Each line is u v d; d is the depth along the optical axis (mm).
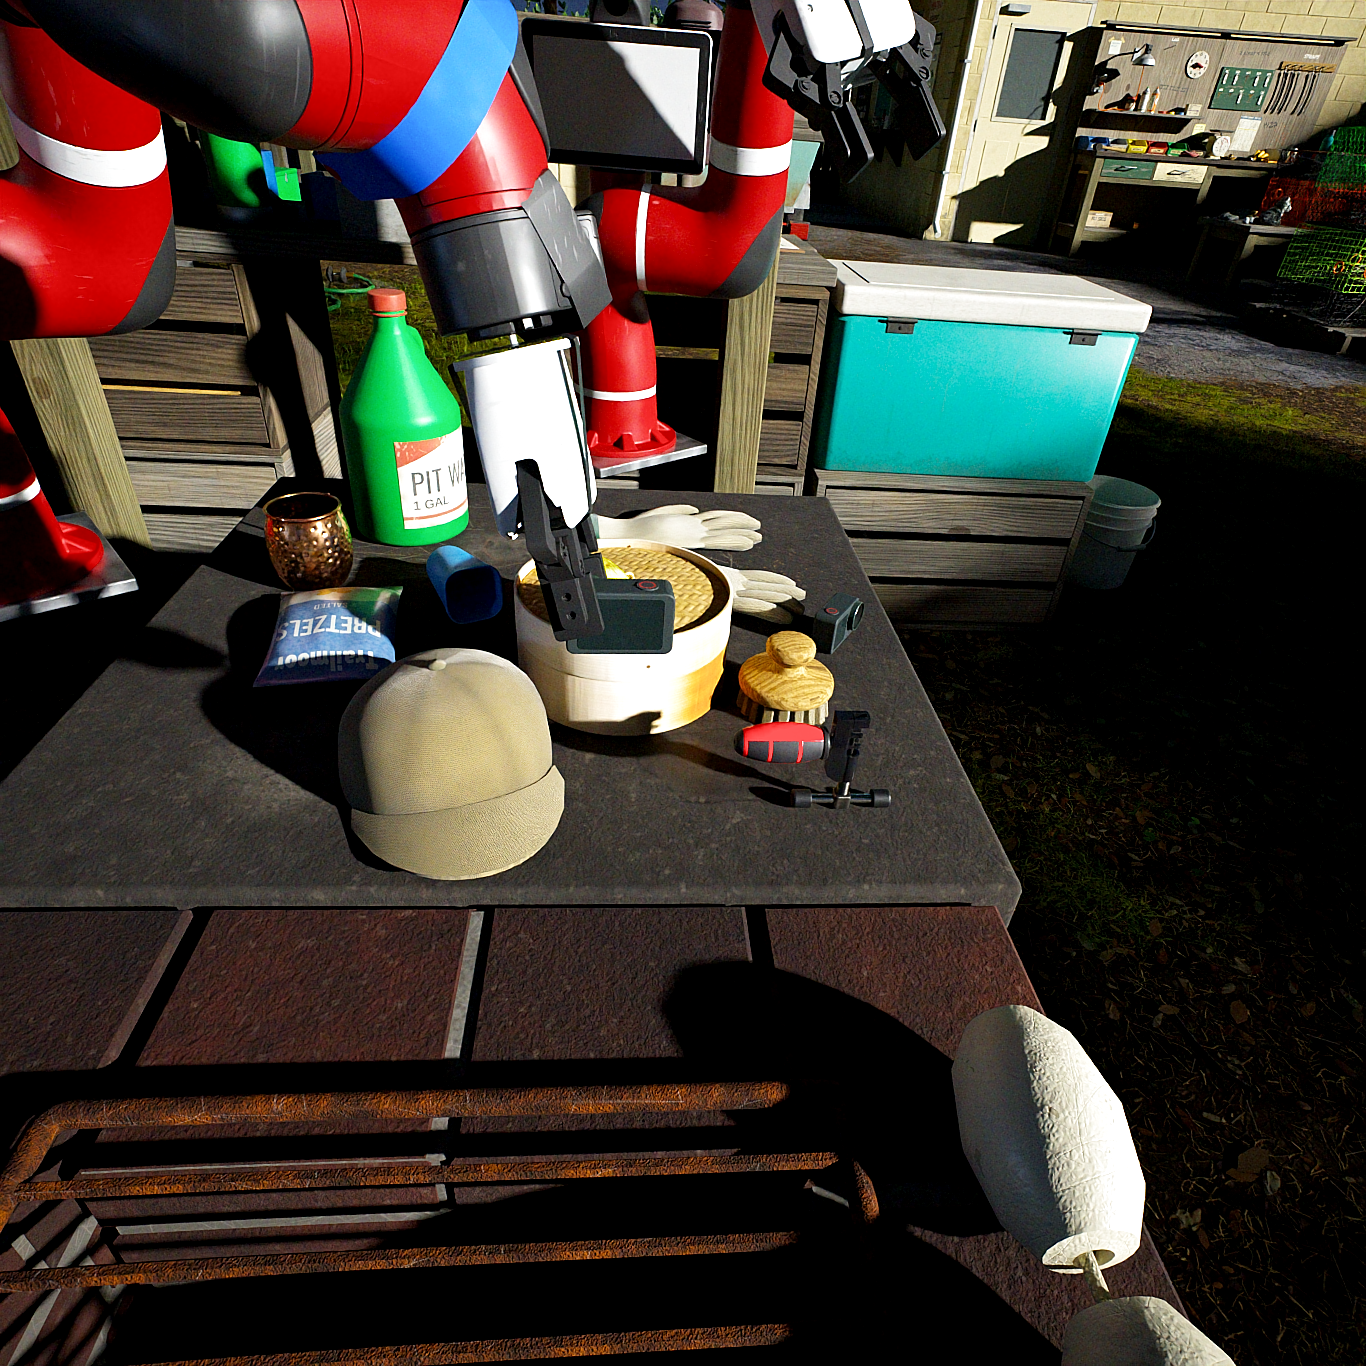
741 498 1319
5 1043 522
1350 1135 1066
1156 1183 998
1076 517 1919
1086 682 1910
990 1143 451
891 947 629
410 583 1026
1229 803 1590
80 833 660
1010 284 1814
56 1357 477
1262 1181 1010
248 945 594
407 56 390
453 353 3871
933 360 1750
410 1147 489
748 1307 688
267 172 1809
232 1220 507
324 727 789
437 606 985
